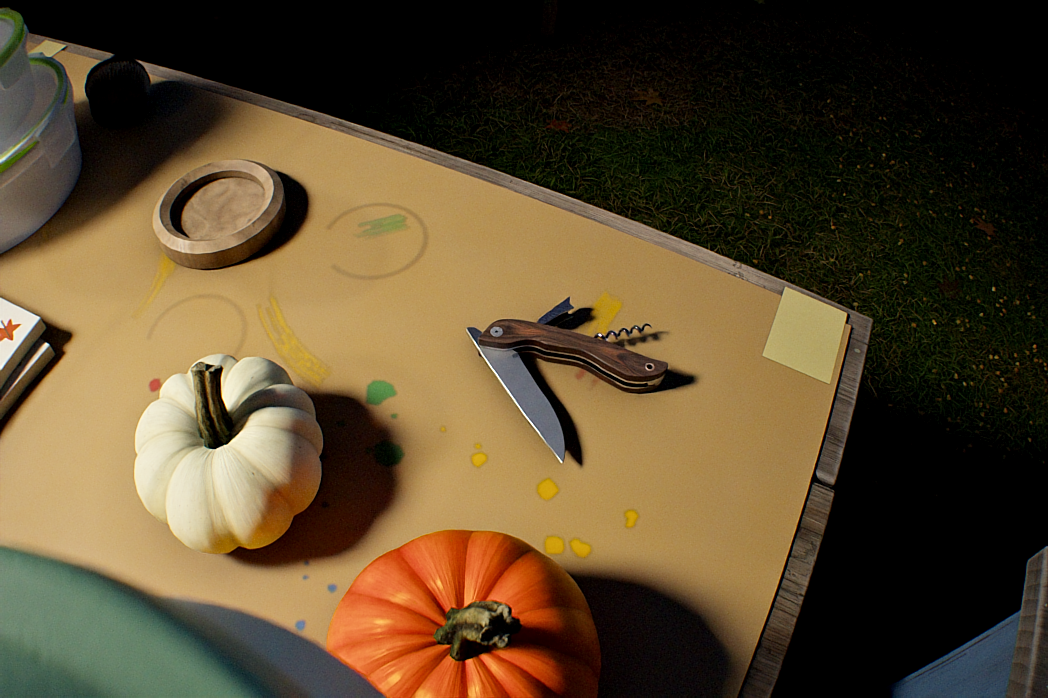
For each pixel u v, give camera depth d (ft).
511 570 1.004
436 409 1.488
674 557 1.331
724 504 1.401
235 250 1.651
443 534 1.079
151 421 1.213
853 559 3.879
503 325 1.545
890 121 6.571
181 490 1.142
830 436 1.515
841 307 1.740
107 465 1.343
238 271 1.671
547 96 6.184
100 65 1.861
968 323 5.028
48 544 1.224
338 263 1.703
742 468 1.451
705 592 1.291
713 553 1.339
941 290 5.222
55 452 1.345
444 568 0.994
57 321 1.547
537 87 6.266
